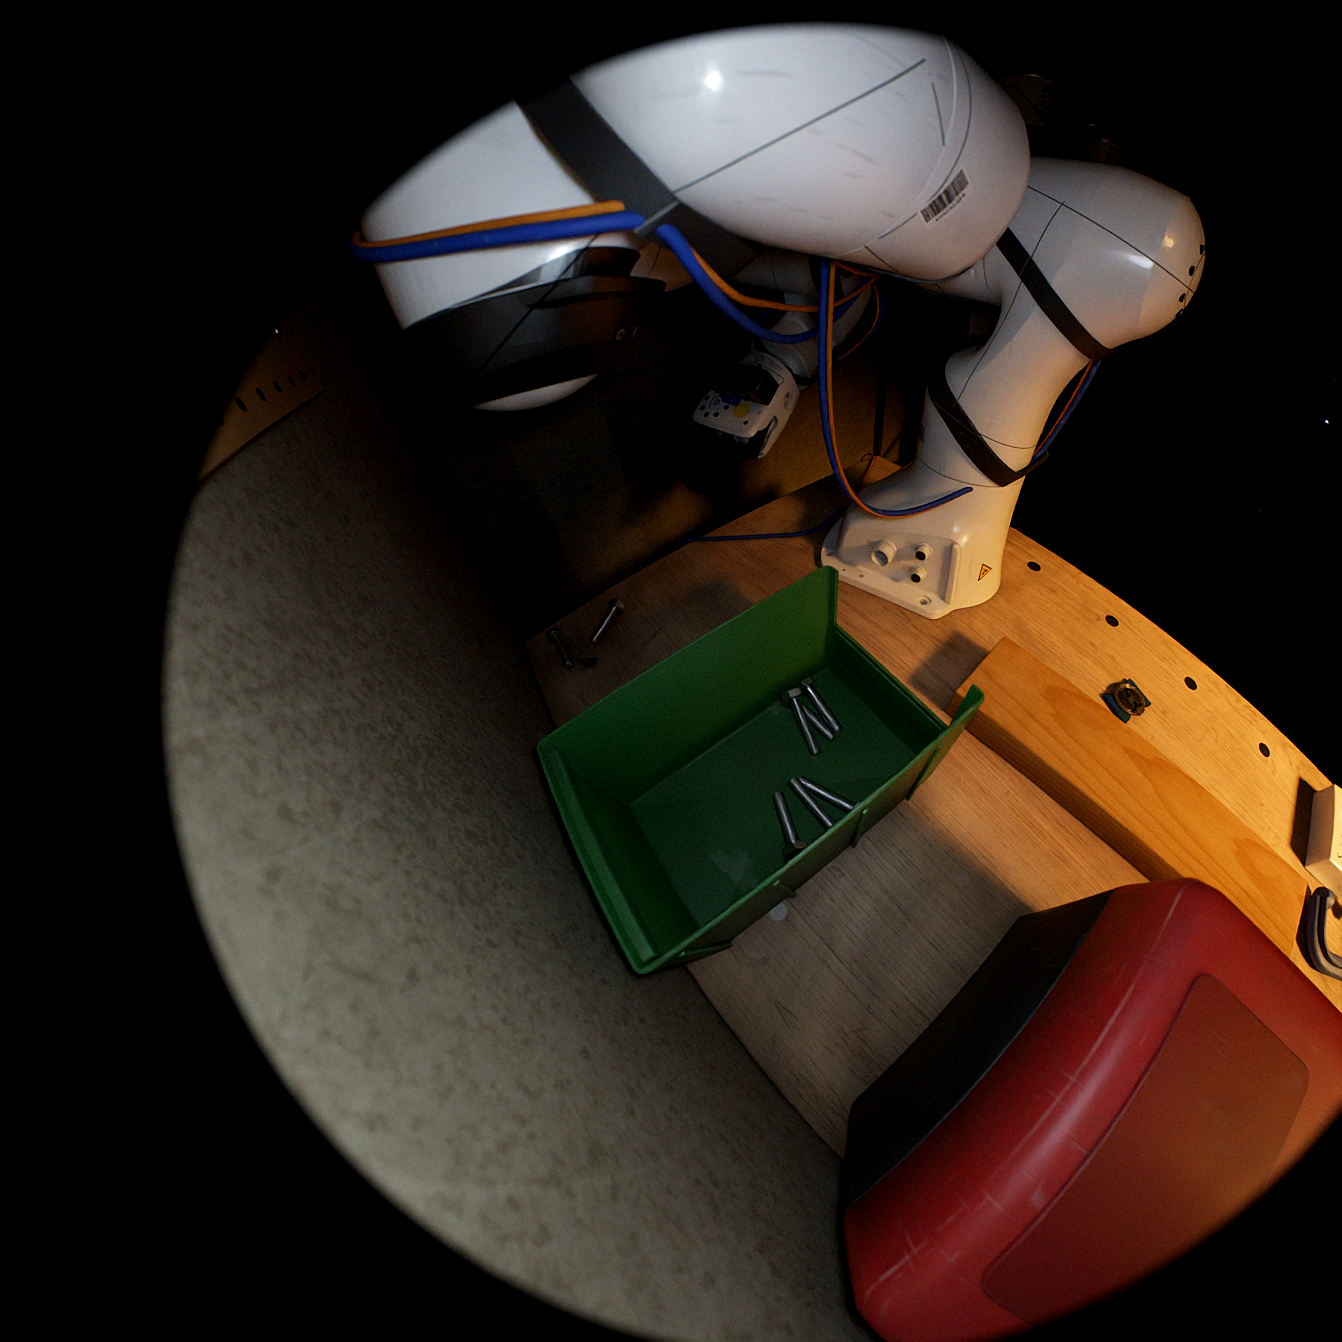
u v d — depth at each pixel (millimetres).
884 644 403
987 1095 113
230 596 58
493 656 303
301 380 91
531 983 113
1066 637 406
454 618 255
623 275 109
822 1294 73
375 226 51
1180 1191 57
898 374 1003
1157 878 259
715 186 74
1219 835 247
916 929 265
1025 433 274
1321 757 1166
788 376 385
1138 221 114
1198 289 1939
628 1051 131
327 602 109
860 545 426
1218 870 232
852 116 60
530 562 705
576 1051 106
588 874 173
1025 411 256
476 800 160
